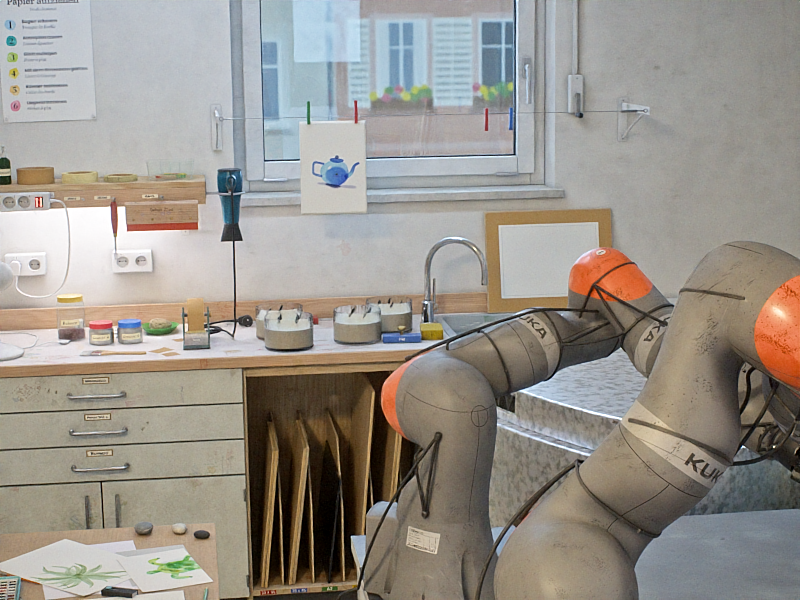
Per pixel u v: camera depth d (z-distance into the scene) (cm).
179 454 445.7
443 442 257.8
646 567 290.6
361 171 465.2
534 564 170.7
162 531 329.3
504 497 363.8
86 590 293.8
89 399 438.8
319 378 503.8
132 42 477.3
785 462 244.5
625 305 272.2
